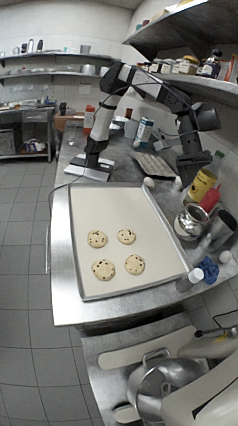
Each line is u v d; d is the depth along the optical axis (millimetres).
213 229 469
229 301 527
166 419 97
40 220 1528
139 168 821
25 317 881
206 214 474
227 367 150
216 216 462
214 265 451
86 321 295
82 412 477
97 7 908
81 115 2048
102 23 1167
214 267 437
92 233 445
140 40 665
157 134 1051
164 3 504
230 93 257
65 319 286
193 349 438
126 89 453
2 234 1291
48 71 1468
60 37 1215
